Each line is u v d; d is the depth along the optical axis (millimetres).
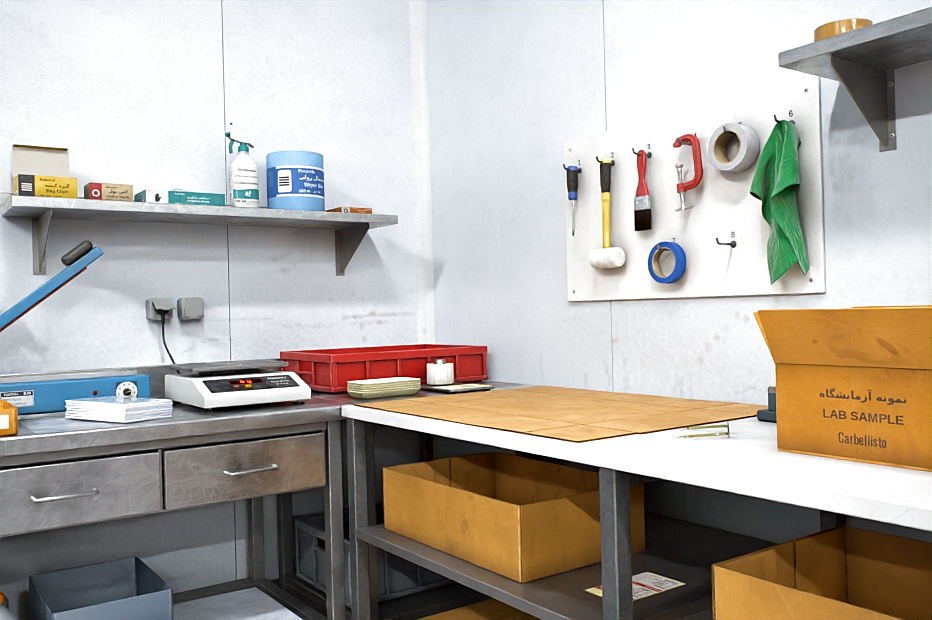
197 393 2191
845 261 1869
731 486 1233
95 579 2317
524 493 2332
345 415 2246
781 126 1937
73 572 2285
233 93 2846
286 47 2961
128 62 2650
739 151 2011
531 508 1771
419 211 3262
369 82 3152
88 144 2577
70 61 2552
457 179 3102
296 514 2954
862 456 1285
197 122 2774
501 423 1805
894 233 1778
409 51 3257
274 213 2649
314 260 3010
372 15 3164
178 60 2741
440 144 3190
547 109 2682
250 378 2309
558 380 2665
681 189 2175
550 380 2696
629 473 1483
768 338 1390
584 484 2133
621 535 1458
